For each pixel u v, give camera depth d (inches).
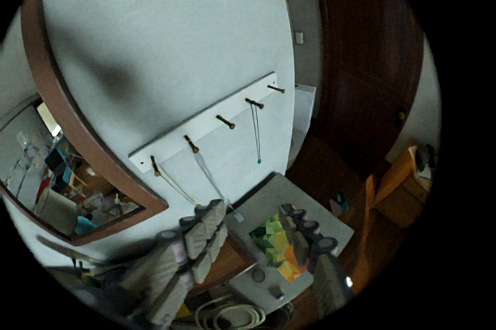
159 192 12.07
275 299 5.93
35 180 3.75
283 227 3.47
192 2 7.05
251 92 12.20
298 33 42.58
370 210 22.84
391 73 15.28
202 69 9.61
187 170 12.76
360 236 18.13
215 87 10.77
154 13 6.31
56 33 3.19
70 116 5.13
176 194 13.38
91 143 6.42
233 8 8.55
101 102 6.80
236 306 6.07
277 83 14.56
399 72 12.06
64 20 3.17
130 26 5.96
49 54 3.17
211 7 7.80
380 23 11.56
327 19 29.58
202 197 15.96
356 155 37.61
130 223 10.49
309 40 41.55
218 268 10.05
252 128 15.22
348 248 17.83
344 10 21.27
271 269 10.48
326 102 49.26
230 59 10.40
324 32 33.49
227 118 11.93
